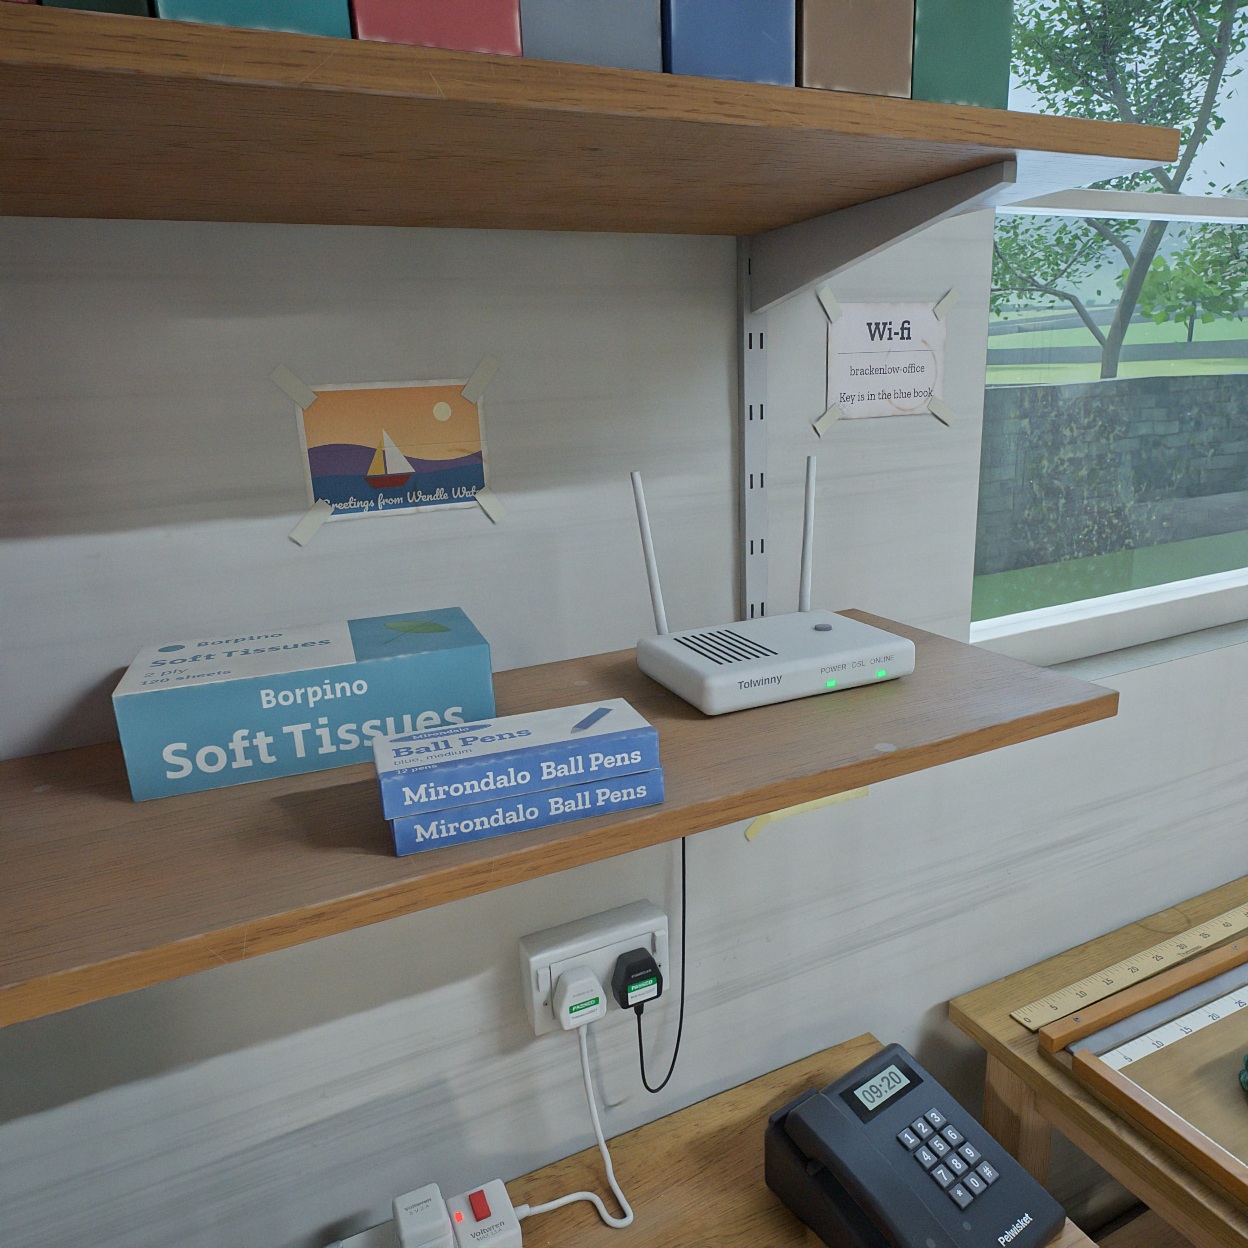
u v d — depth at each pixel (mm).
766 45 441
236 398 657
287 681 568
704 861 941
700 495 841
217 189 521
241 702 561
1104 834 1230
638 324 777
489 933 849
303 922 434
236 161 462
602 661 793
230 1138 784
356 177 508
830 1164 785
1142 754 1226
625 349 777
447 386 718
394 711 596
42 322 598
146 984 409
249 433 666
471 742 500
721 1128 931
